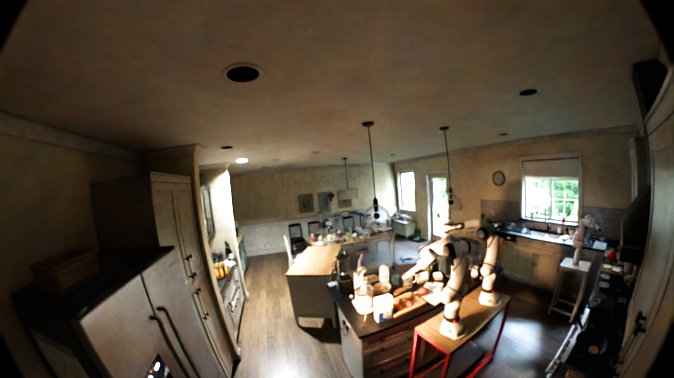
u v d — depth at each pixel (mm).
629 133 825
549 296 1959
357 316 1622
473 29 504
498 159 3526
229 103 1053
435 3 418
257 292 3838
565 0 179
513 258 2794
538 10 289
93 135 800
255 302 3444
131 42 347
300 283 2681
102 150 991
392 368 1508
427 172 5798
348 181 7035
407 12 477
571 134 1897
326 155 4033
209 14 389
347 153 4018
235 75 763
